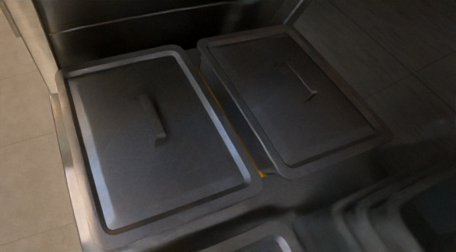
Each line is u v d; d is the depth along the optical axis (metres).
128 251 0.278
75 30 0.348
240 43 0.357
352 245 0.282
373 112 0.300
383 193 0.314
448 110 0.269
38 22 0.251
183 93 0.305
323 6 0.377
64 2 0.298
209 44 0.356
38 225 0.476
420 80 0.286
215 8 0.393
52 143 0.562
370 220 0.297
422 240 0.285
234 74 0.325
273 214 0.300
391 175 0.350
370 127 0.290
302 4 0.361
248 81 0.318
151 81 0.313
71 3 0.303
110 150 0.265
